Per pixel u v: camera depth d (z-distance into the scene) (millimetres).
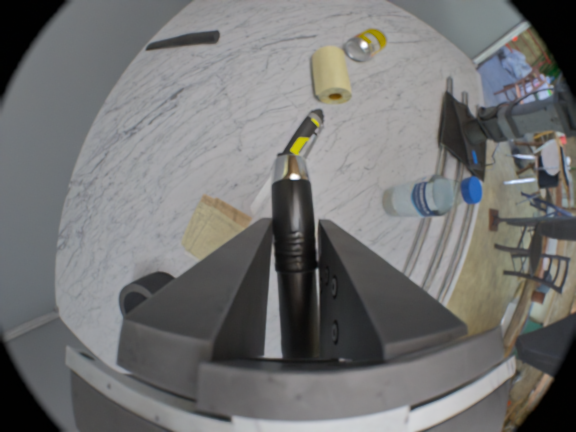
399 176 389
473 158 366
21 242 183
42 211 257
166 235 362
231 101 370
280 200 111
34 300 222
